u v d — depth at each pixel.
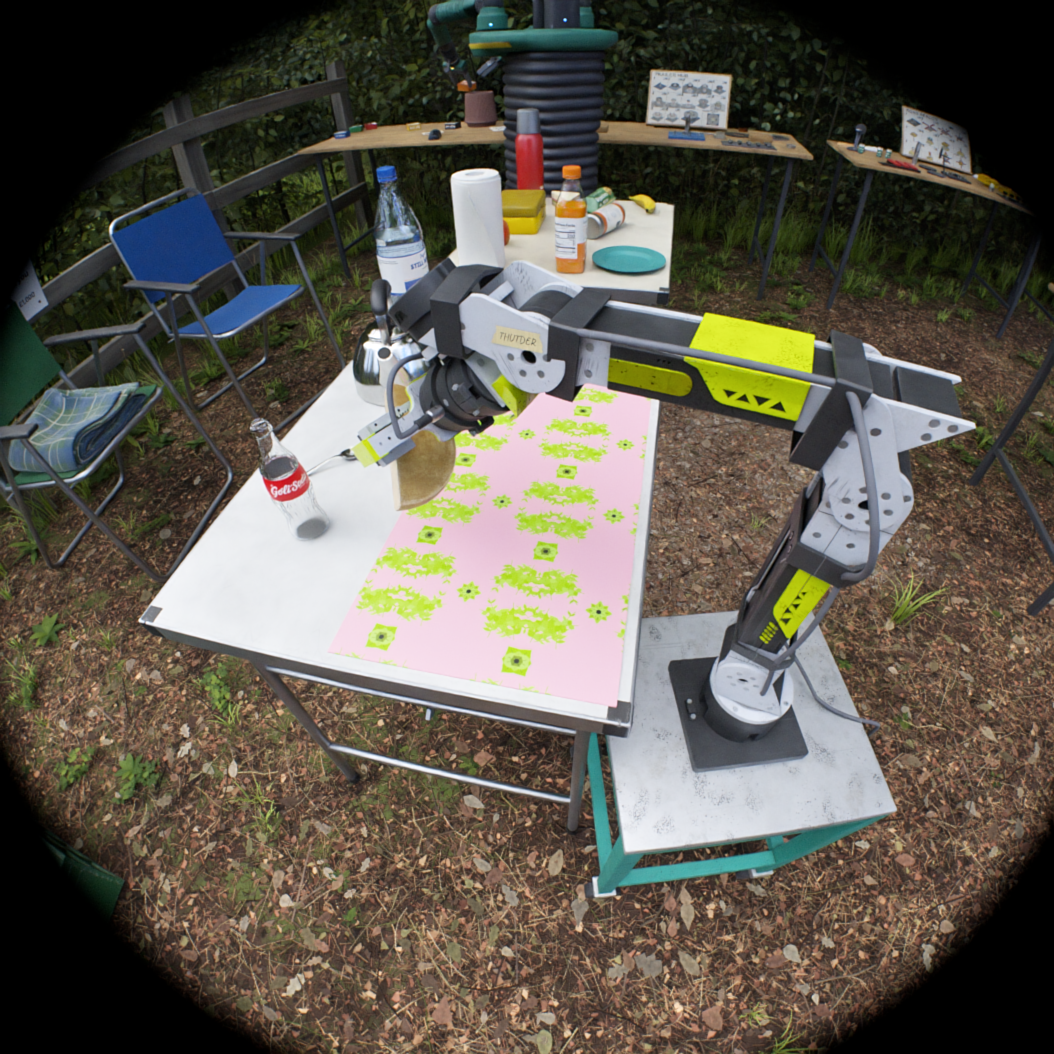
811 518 0.370
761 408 0.303
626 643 0.548
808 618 0.721
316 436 0.811
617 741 0.613
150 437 1.969
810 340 0.317
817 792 0.562
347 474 0.745
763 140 2.308
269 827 1.002
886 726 1.154
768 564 0.457
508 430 0.804
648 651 0.694
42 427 1.277
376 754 0.958
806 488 0.405
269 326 2.550
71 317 2.239
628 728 0.491
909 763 1.089
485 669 0.529
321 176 2.621
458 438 0.793
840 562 0.355
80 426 1.224
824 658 0.678
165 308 2.068
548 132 1.801
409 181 3.526
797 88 2.929
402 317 0.373
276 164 2.528
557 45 1.560
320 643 0.556
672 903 0.937
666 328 0.334
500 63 2.243
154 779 1.075
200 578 0.620
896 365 0.303
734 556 1.519
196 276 1.857
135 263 1.640
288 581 0.614
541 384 0.357
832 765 0.581
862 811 0.543
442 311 0.343
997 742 1.101
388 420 0.454
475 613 0.576
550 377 0.350
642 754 0.602
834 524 0.346
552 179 1.929
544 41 1.543
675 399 0.325
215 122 2.044
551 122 1.774
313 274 3.031
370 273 3.121
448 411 0.436
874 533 0.269
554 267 1.266
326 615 0.580
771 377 0.287
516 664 0.532
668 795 0.569
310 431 0.821
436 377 0.432
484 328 0.343
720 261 3.068
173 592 0.605
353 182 3.373
